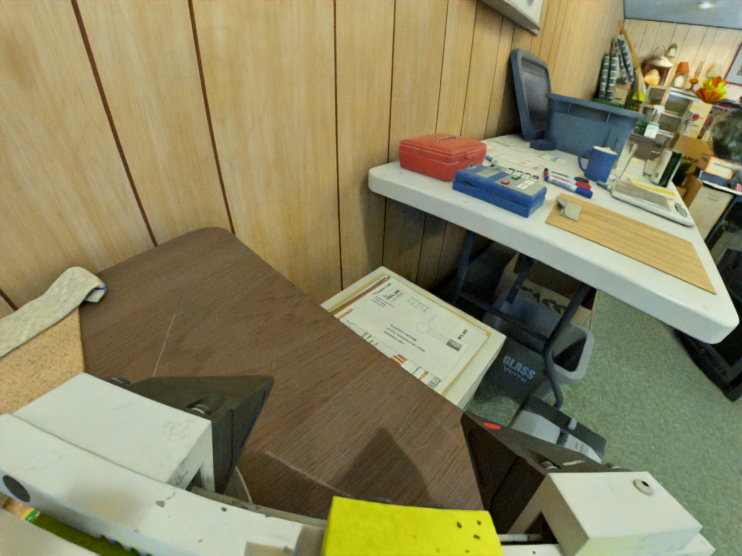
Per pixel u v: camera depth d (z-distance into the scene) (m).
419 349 0.552
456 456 0.185
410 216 0.962
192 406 0.072
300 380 0.236
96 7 0.227
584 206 0.564
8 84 0.203
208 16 0.317
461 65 0.792
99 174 0.314
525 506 0.068
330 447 0.191
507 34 0.905
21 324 0.241
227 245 0.402
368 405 0.220
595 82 2.935
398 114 0.700
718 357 0.907
